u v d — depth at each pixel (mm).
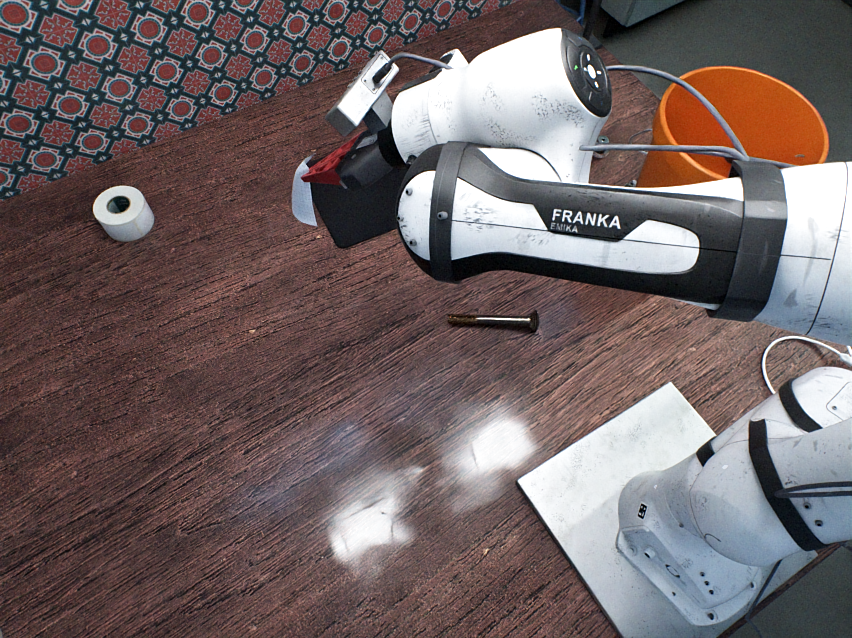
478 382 1050
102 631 861
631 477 969
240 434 994
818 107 2411
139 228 1141
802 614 1576
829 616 1576
